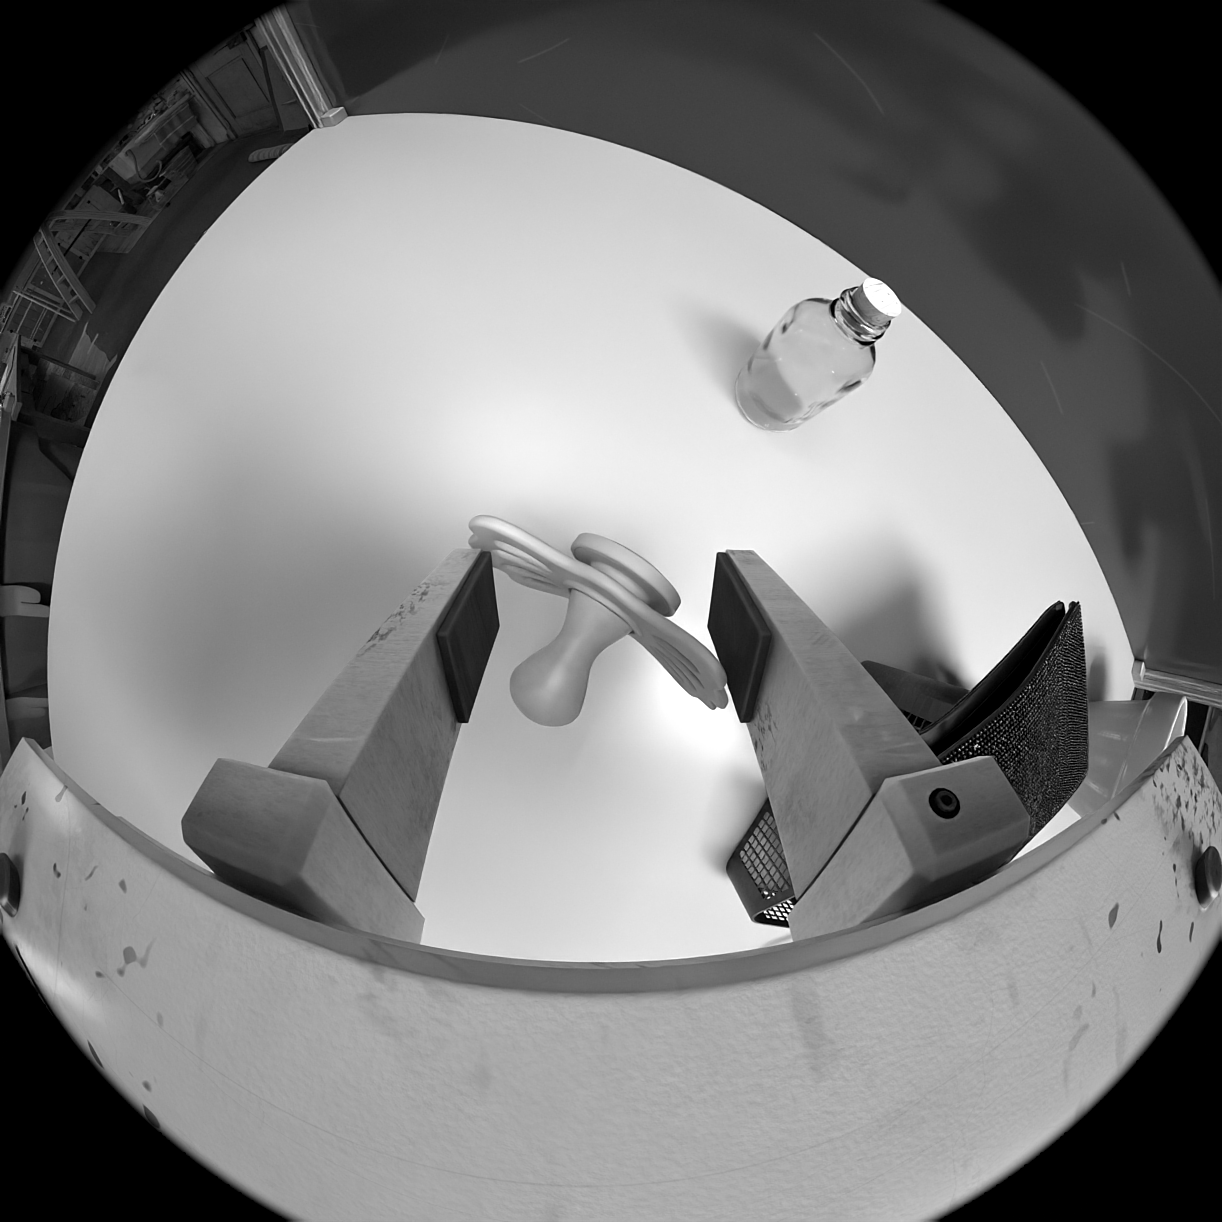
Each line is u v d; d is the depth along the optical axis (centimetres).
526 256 18.4
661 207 18.6
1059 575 22.2
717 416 19.7
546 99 14.5
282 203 16.0
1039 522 21.7
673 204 18.6
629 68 10.5
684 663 8.3
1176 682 17.2
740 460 19.9
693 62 8.9
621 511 19.7
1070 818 25.0
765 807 20.9
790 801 5.6
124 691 17.8
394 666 5.5
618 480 19.6
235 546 18.3
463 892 20.4
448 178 17.4
